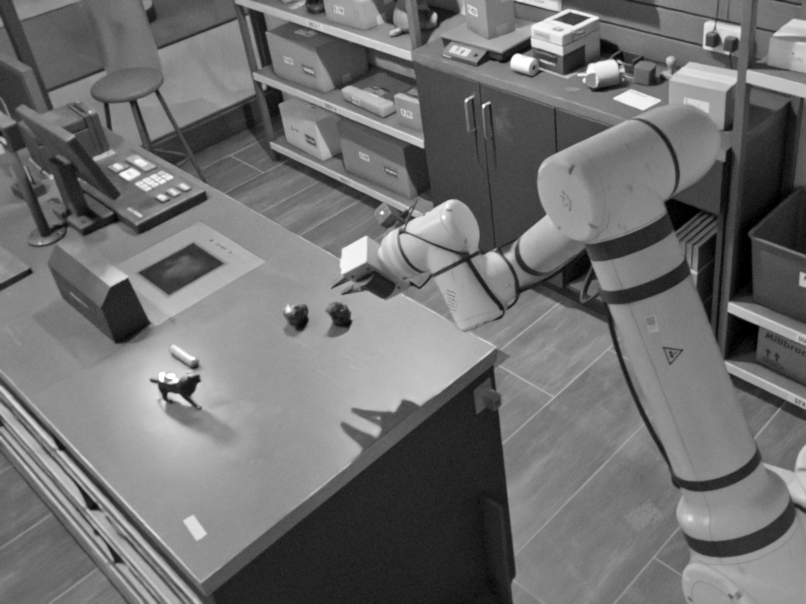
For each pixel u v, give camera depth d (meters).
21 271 2.268
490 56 3.201
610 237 1.149
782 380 2.892
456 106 3.308
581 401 3.025
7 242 2.425
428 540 1.997
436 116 3.420
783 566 1.184
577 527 2.610
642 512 2.635
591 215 1.120
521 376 3.147
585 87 2.971
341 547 1.771
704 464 1.186
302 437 1.746
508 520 2.245
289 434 1.756
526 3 3.374
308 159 4.334
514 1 3.421
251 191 4.360
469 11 3.278
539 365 3.186
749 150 2.680
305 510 1.633
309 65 4.018
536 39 3.068
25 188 2.336
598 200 1.110
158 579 2.036
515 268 1.689
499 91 3.105
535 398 3.054
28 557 2.679
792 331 2.721
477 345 1.927
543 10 3.339
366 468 1.748
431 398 1.808
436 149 3.517
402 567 1.955
